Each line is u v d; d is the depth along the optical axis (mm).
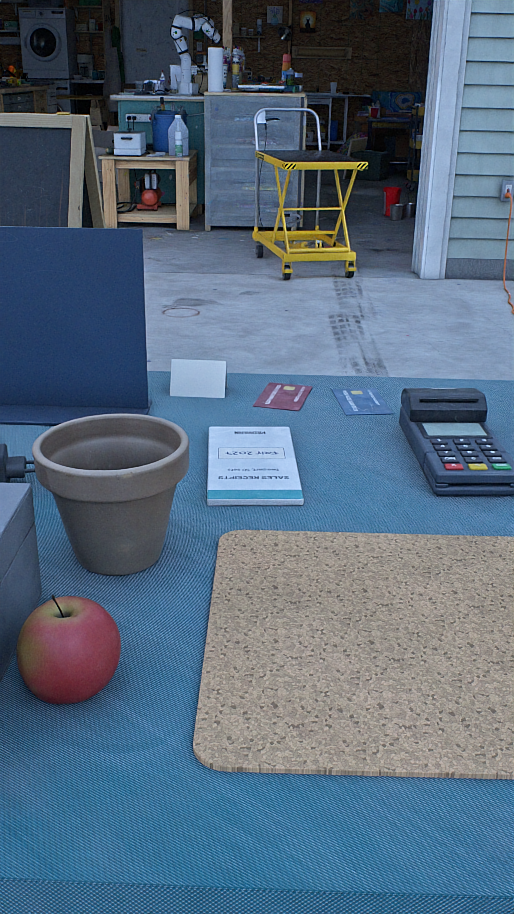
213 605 631
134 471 611
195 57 11897
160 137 6445
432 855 437
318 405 1016
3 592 552
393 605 635
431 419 902
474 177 4839
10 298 940
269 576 668
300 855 436
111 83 11654
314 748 500
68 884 420
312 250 4927
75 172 3182
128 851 436
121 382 975
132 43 11951
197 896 421
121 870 426
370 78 11939
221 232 6324
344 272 5165
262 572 673
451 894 416
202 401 1021
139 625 613
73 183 3190
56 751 499
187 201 6294
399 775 486
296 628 607
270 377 1104
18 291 937
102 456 706
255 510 774
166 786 476
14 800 465
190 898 422
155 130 6452
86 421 697
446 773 484
